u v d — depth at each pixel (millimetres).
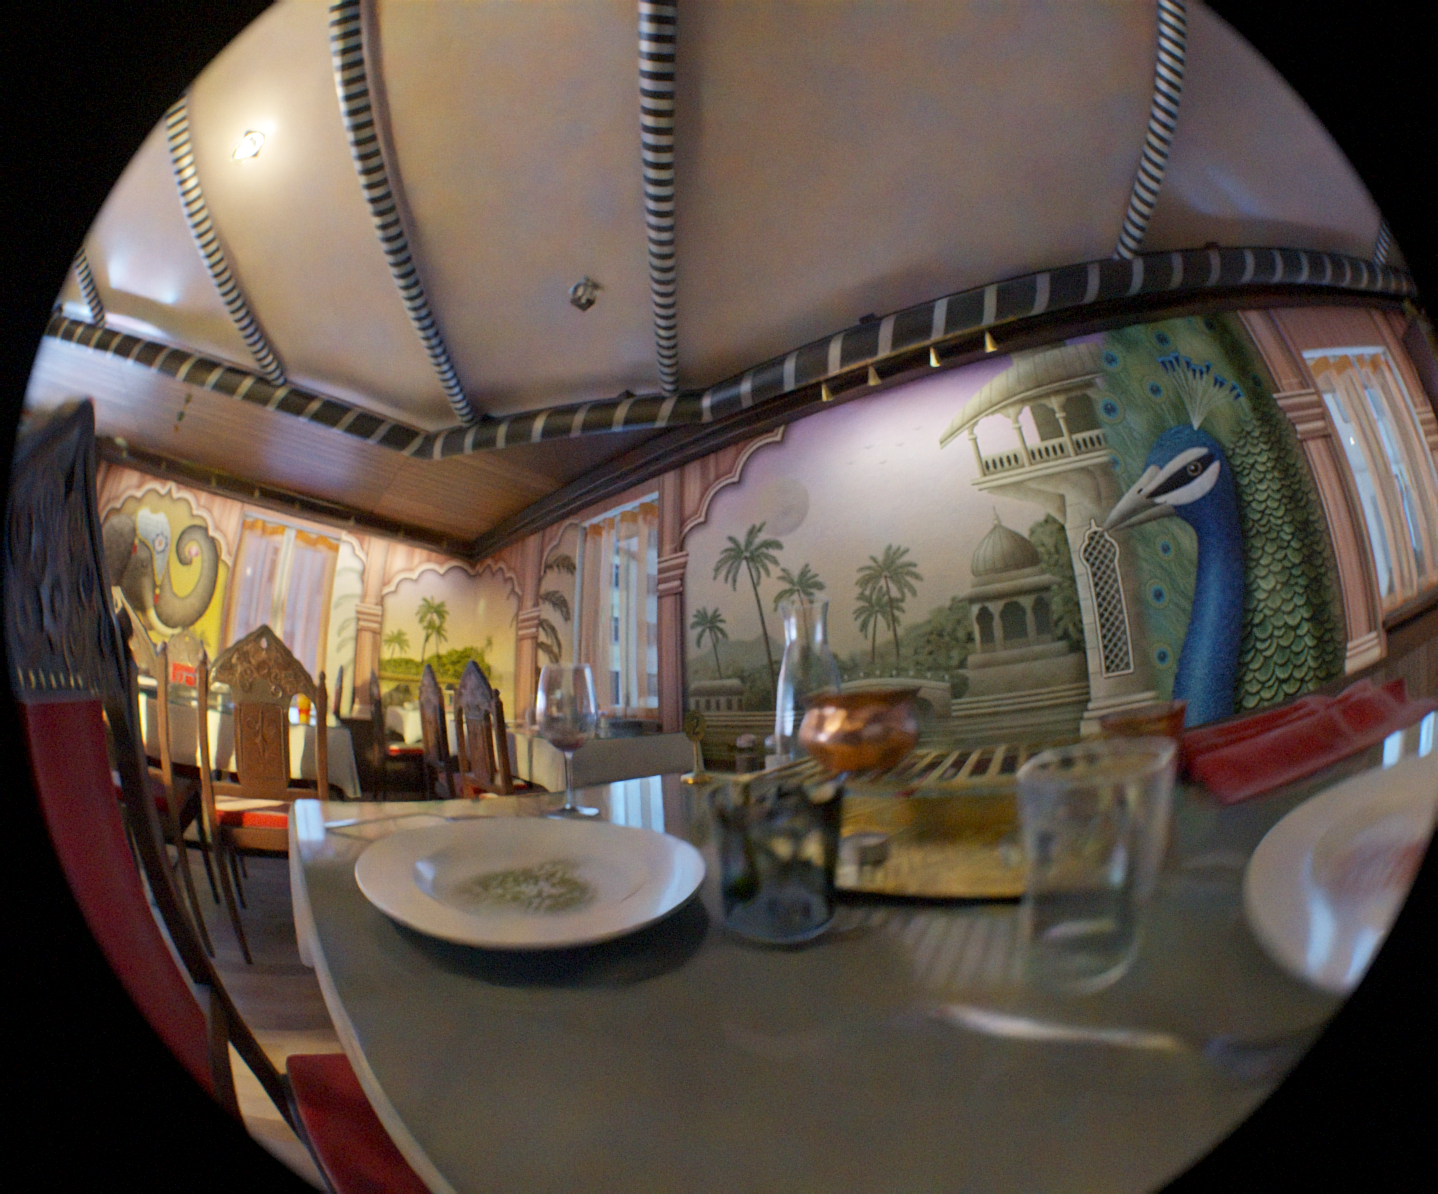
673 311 1509
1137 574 1178
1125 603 1193
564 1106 75
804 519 2006
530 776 1540
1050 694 1303
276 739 755
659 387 2074
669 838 364
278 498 2305
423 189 830
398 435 1909
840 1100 84
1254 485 888
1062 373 1413
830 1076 99
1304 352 646
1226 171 401
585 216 1115
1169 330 1113
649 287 1464
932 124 778
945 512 1644
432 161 745
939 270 1355
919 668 1601
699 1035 131
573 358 1803
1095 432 1320
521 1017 126
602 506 2898
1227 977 52
